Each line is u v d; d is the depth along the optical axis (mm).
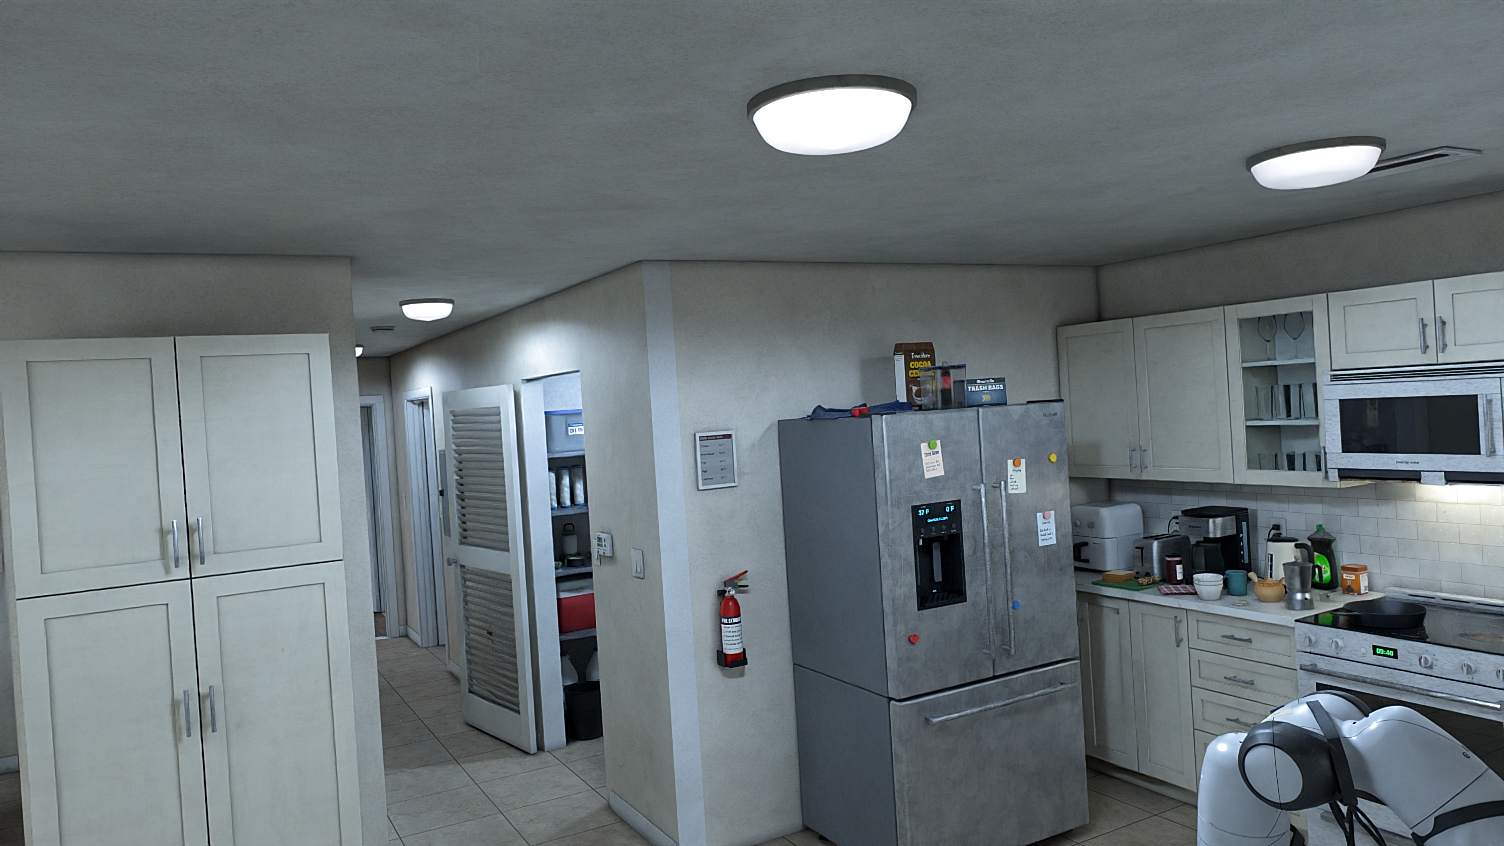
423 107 1935
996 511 3950
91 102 1788
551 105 1973
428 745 5897
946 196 3160
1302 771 1189
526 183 2623
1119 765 4762
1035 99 2143
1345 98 2292
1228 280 4708
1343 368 3946
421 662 7943
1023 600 4008
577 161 2426
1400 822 3531
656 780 4303
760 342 4371
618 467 4464
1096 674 4755
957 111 2197
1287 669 3917
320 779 2995
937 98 2090
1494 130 2715
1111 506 4970
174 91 1758
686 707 4166
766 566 4361
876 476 3750
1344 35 1852
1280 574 4282
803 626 4259
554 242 3554
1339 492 4309
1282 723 1233
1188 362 4554
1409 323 3733
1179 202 3539
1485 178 3444
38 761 2661
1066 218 3732
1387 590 4113
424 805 4978
